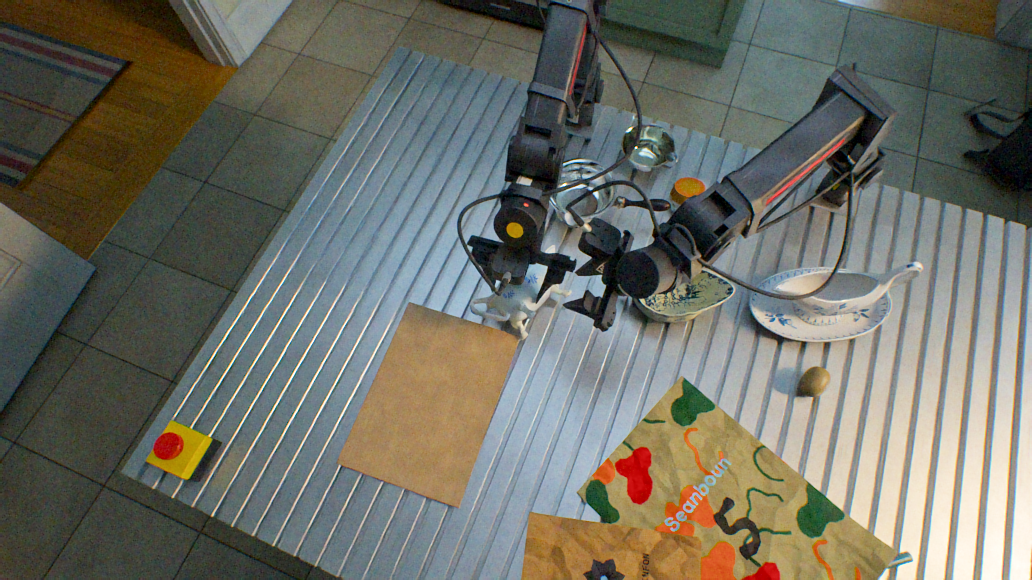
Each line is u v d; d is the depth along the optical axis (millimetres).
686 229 715
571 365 995
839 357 986
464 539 899
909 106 2168
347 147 1201
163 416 980
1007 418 937
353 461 936
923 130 2121
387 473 927
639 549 872
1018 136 1910
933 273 1052
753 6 2403
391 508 909
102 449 1736
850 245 1073
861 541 864
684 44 2237
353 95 2272
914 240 1086
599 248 779
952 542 871
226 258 1991
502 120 1216
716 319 1034
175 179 2133
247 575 1584
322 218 1132
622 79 2263
